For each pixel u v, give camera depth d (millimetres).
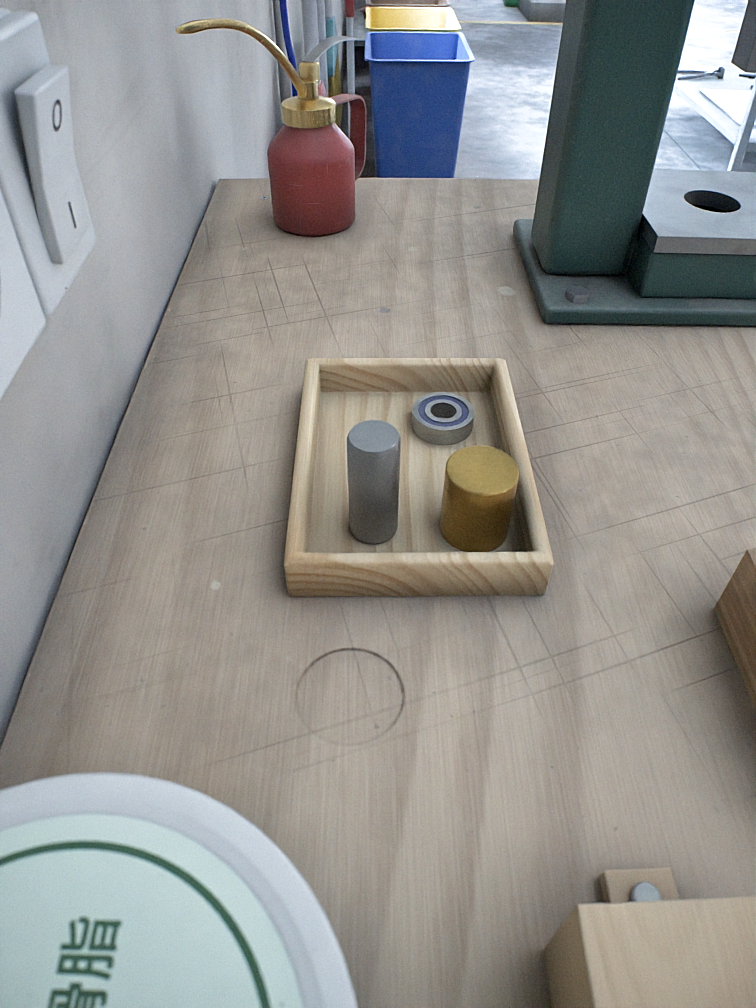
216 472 389
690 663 305
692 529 361
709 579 338
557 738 280
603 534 358
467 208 639
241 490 379
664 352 476
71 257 256
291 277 545
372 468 310
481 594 329
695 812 259
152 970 137
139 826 158
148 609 323
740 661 301
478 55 4388
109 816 159
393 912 235
